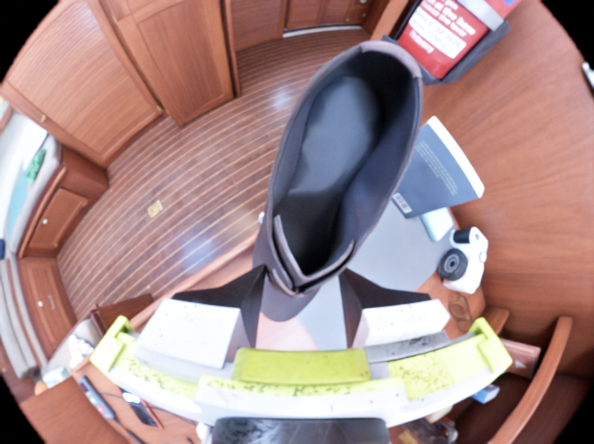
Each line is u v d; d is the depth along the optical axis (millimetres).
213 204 1088
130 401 215
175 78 725
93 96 481
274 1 843
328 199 158
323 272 93
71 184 639
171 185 1065
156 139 1080
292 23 1200
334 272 103
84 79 347
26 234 389
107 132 762
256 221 1109
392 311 72
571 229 94
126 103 719
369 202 120
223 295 86
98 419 153
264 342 293
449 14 76
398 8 143
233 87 1134
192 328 63
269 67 1259
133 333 68
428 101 269
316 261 204
